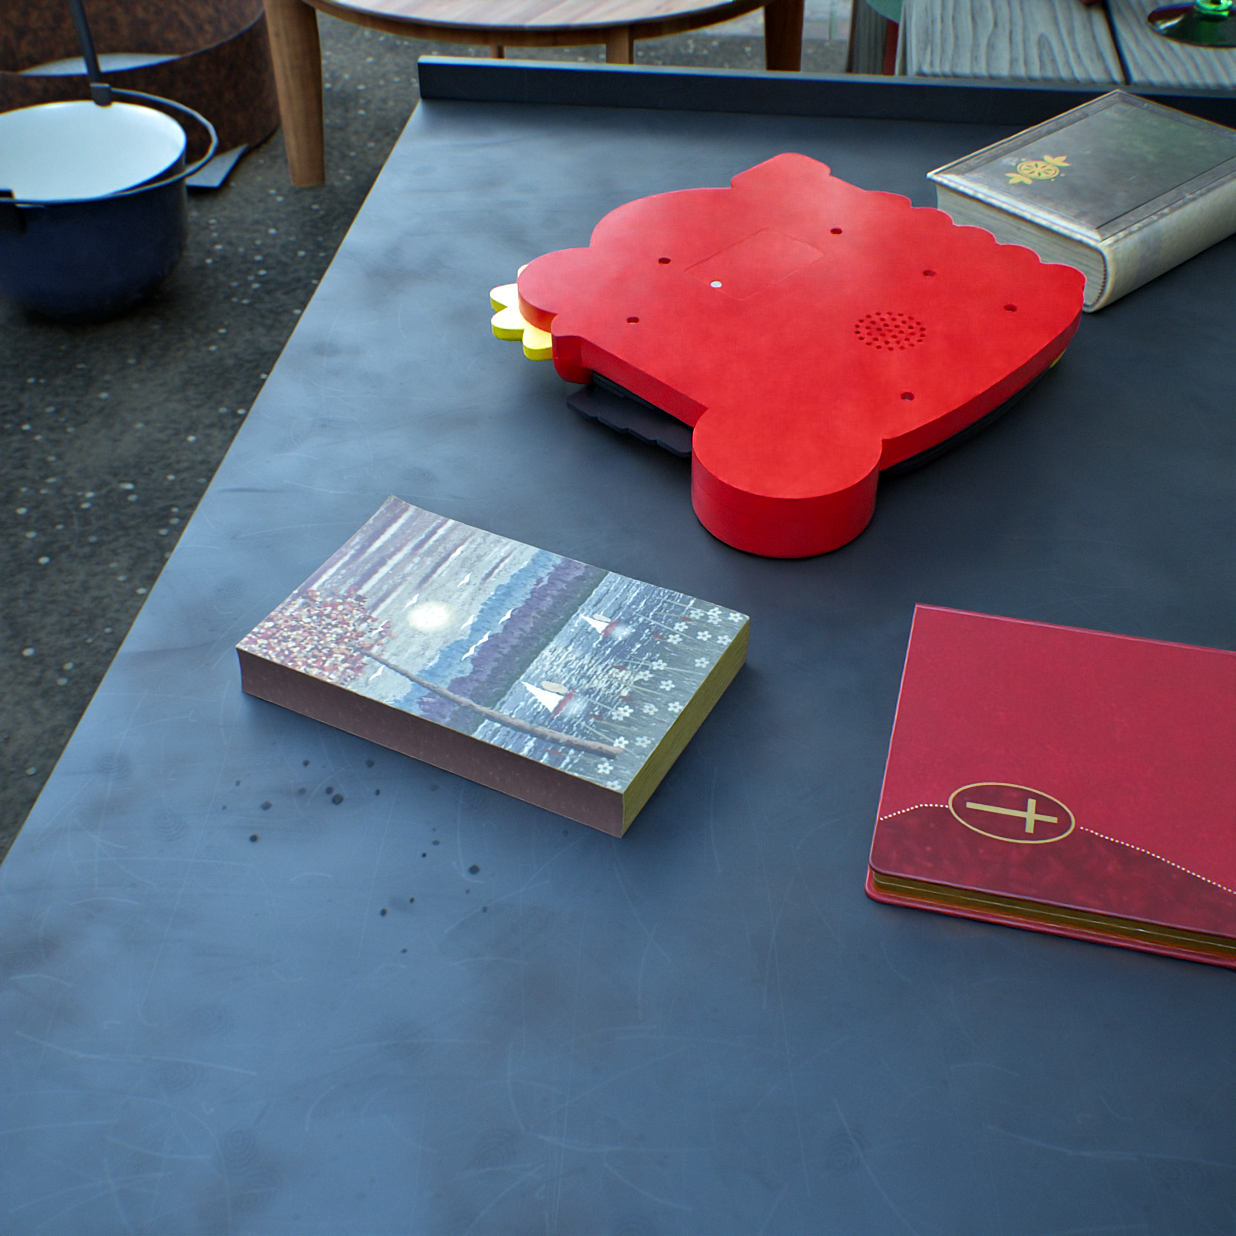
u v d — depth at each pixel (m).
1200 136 0.924
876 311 0.766
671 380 0.724
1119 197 0.863
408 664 0.601
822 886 0.547
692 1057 0.495
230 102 2.609
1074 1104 0.482
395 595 0.632
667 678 0.595
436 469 0.737
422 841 0.563
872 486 0.682
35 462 1.999
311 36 2.448
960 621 0.629
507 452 0.748
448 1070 0.491
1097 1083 0.488
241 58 2.600
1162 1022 0.505
